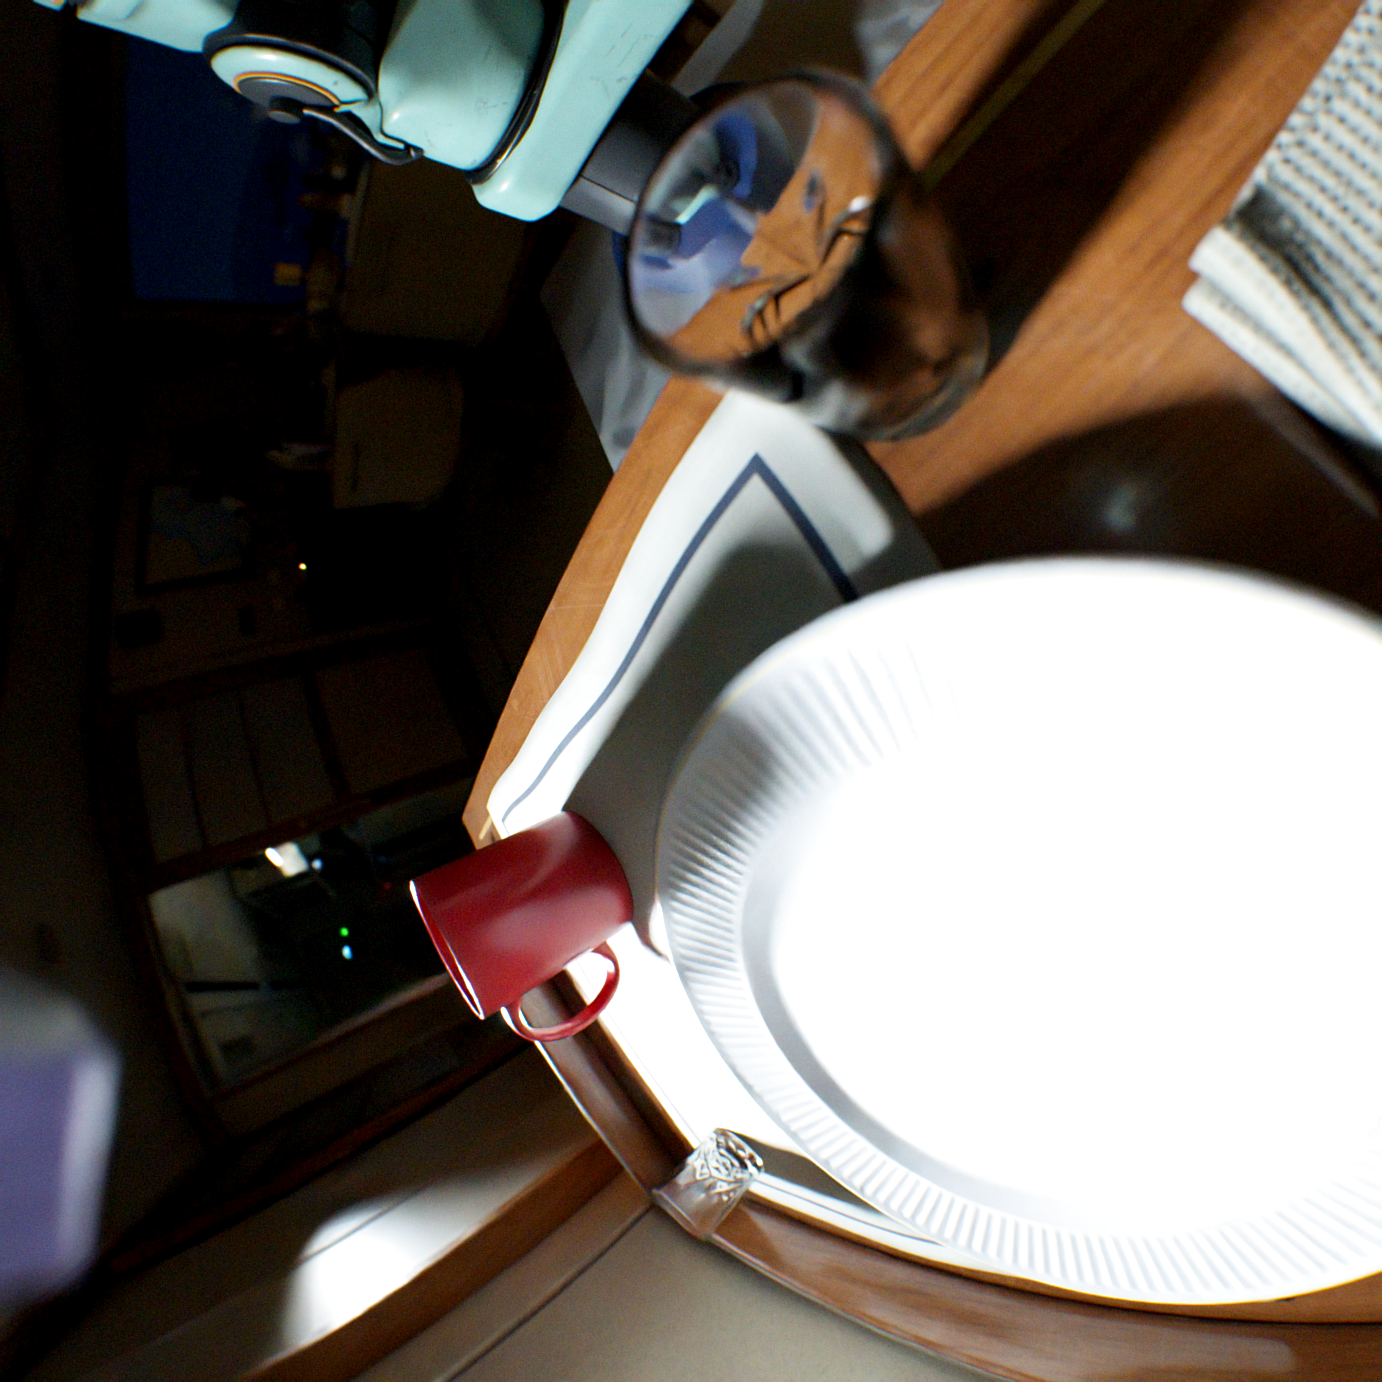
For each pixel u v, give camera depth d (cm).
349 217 88.3
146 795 137.6
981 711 9.1
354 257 68.6
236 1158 81.6
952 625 8.8
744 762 13.8
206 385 211.1
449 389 120.9
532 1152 53.1
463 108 12.3
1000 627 8.2
